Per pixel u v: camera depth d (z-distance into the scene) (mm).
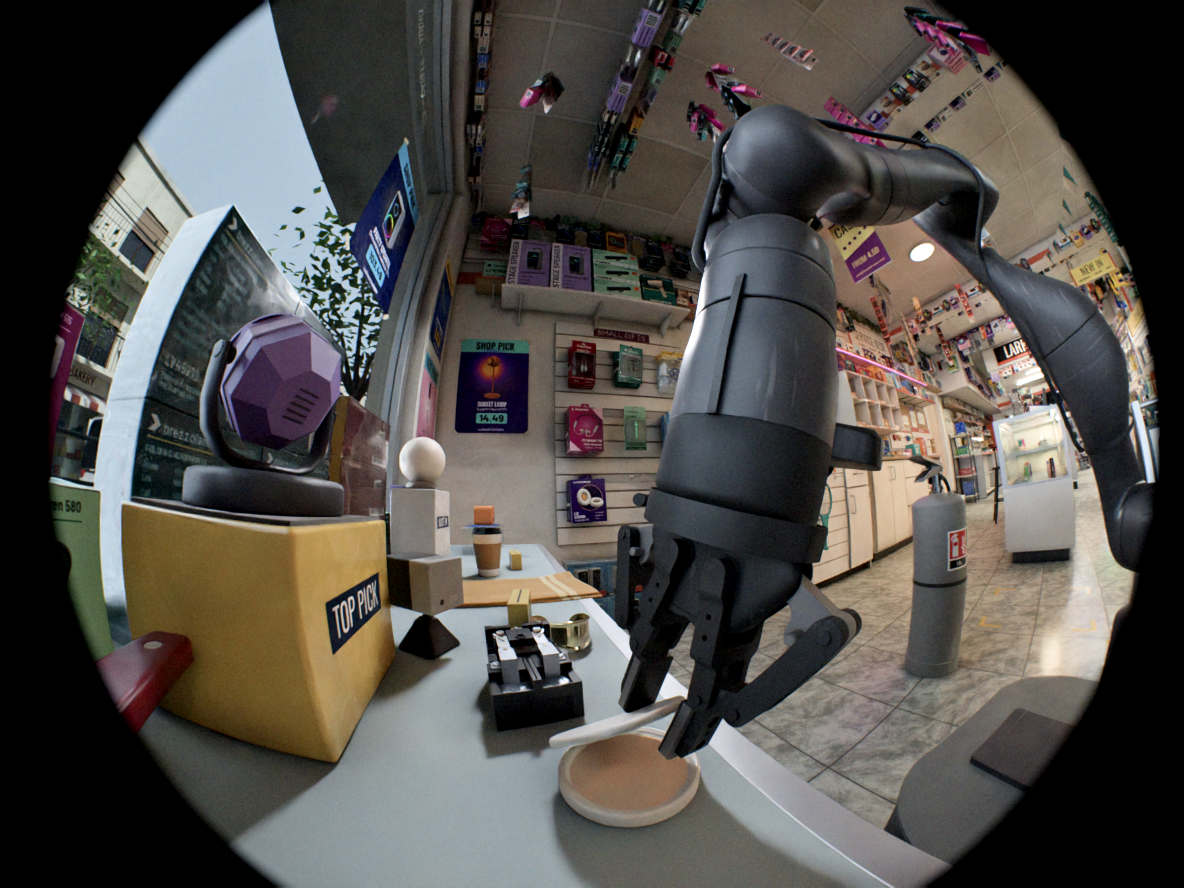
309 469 198
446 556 289
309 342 161
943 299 2432
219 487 99
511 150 1497
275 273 242
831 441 106
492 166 1598
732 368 108
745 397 103
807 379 99
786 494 96
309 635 99
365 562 190
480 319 1851
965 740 130
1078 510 847
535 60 911
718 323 118
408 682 184
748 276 112
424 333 1335
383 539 236
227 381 120
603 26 737
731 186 142
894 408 2698
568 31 757
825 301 106
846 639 70
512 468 1728
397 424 1182
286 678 82
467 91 941
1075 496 1141
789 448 97
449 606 261
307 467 197
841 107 802
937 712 366
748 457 100
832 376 103
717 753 117
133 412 82
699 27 701
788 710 653
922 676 535
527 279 1754
